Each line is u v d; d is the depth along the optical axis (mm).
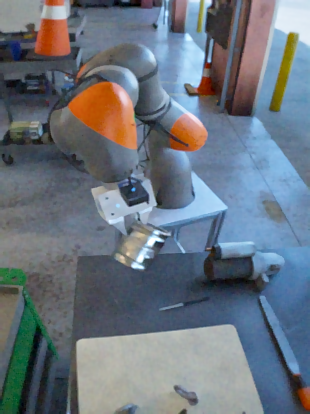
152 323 856
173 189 1442
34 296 1952
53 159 3088
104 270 985
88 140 626
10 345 984
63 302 1932
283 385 727
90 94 605
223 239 2379
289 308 899
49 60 2355
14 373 999
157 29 7794
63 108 656
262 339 825
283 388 721
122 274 977
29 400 1138
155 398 699
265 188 2862
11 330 999
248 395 706
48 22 2230
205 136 1270
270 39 3294
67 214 2520
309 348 802
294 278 981
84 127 612
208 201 1541
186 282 963
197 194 1578
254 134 3618
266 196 2776
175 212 1475
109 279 961
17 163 3023
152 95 1040
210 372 751
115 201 712
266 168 3104
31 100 4141
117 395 702
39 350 1305
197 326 853
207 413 674
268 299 922
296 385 713
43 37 2300
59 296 1963
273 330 836
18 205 2577
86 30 7535
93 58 933
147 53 918
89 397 694
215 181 2910
